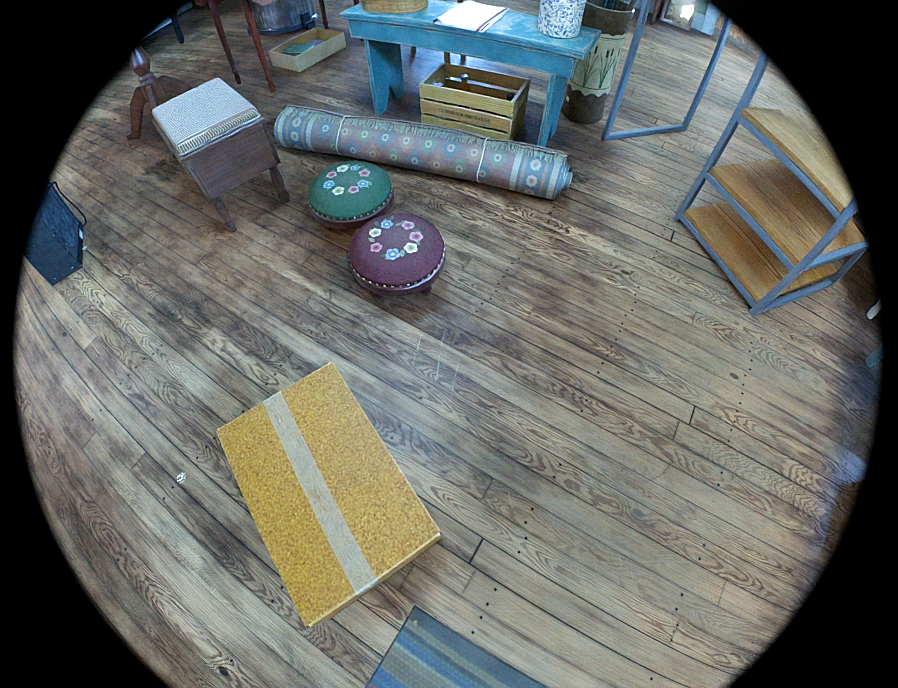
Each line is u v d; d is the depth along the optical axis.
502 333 1.144
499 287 1.229
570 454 0.967
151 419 1.012
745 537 0.853
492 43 1.247
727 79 2.062
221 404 1.037
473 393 1.050
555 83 1.296
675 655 0.737
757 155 1.637
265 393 1.053
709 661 0.721
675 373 1.076
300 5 2.244
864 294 1.233
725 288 1.229
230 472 0.945
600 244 1.320
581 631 0.774
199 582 0.816
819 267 1.204
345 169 1.256
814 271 1.194
